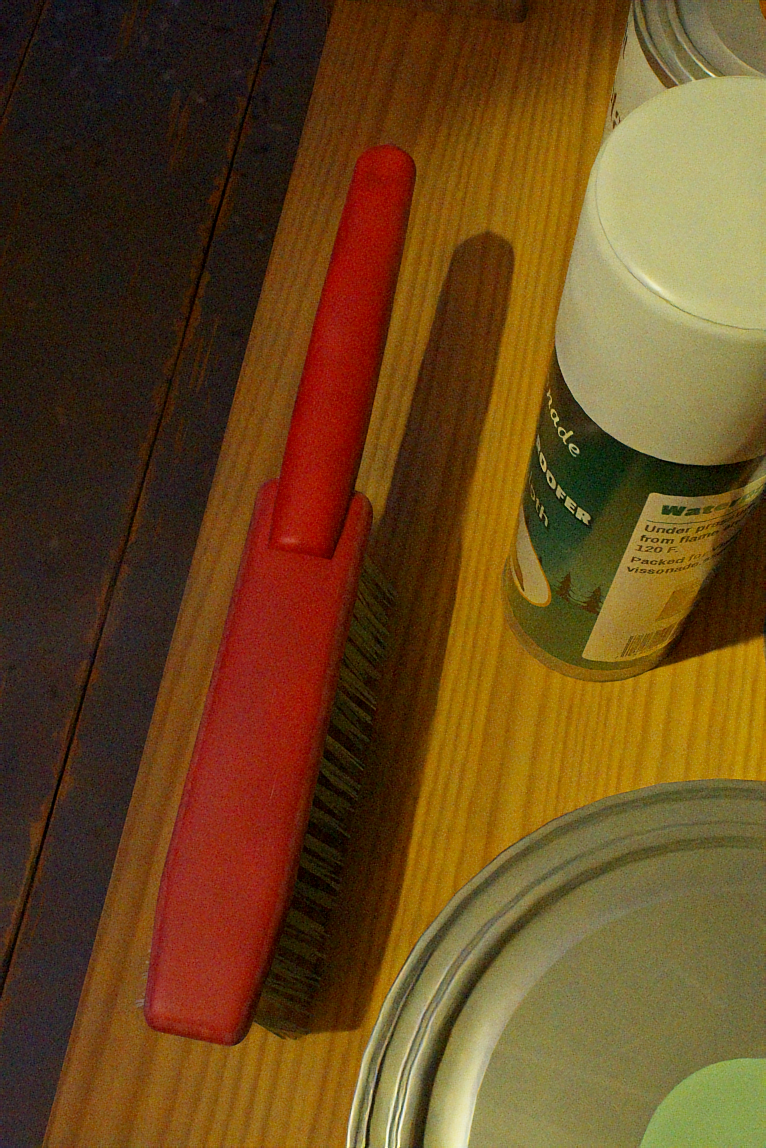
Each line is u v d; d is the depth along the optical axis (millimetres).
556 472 327
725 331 241
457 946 249
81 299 698
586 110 517
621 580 351
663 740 421
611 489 309
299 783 356
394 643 434
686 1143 233
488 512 452
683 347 249
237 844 349
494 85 522
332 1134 378
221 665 369
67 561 641
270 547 378
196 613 439
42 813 594
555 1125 235
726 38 381
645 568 341
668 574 346
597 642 396
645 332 252
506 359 474
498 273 488
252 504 454
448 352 476
